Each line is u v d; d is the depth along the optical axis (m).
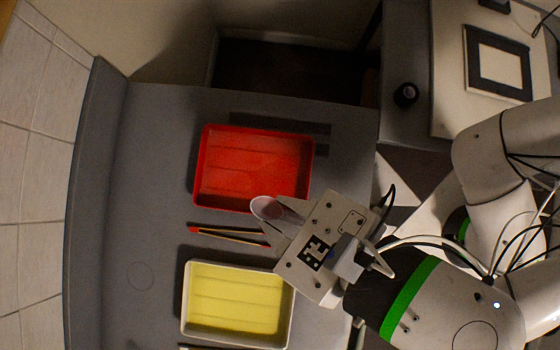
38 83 0.459
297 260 0.398
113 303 0.740
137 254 0.753
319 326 0.751
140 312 0.741
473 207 0.572
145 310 0.742
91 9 0.572
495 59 0.892
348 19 1.429
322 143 0.787
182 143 0.778
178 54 1.177
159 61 1.013
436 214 0.766
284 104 0.792
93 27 0.600
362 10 1.334
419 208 0.766
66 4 0.485
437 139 0.898
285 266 0.402
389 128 0.897
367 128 0.793
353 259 0.299
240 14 1.498
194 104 0.787
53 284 0.550
